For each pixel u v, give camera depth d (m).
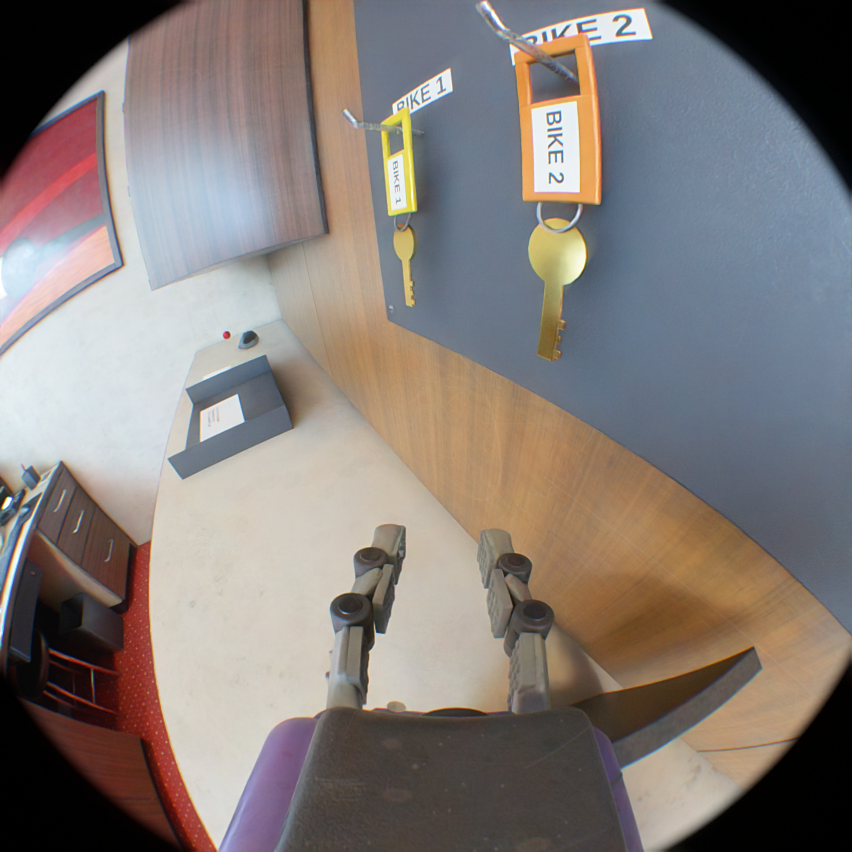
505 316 0.136
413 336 0.257
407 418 0.349
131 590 0.969
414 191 0.121
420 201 0.145
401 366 0.305
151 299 0.827
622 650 0.156
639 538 0.126
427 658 0.223
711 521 0.086
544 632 0.067
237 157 0.206
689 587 0.100
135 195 0.157
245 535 0.342
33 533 0.418
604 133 0.053
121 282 0.700
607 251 0.079
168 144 0.145
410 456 0.396
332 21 0.094
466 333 0.168
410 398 0.318
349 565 0.309
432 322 0.193
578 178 0.058
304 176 0.265
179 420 0.602
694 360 0.068
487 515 0.272
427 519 0.355
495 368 0.159
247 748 0.133
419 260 0.174
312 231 0.313
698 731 0.078
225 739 0.134
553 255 0.080
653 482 0.111
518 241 0.108
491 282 0.133
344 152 0.210
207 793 0.074
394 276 0.209
